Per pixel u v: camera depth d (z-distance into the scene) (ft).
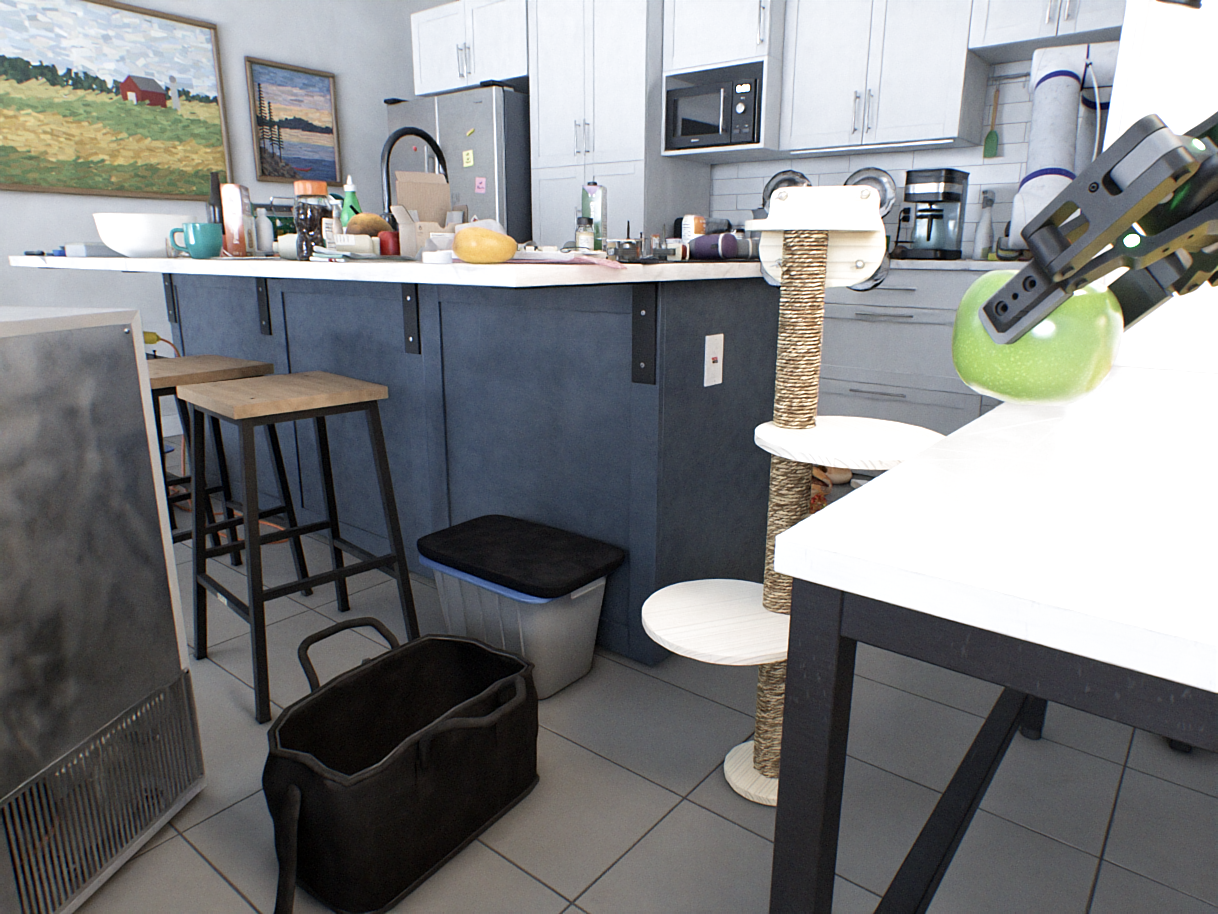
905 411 10.619
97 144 12.092
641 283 5.233
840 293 10.839
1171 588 1.529
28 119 11.395
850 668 1.879
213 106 13.298
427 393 7.174
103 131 12.126
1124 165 0.924
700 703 5.617
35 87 11.401
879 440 3.952
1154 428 2.950
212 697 5.654
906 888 3.053
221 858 4.158
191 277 9.643
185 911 3.827
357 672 4.411
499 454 6.764
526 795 4.626
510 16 13.574
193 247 6.349
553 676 5.642
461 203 14.124
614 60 12.430
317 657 6.221
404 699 4.798
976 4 9.911
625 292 5.562
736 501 6.714
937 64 10.346
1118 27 9.127
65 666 3.633
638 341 5.536
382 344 7.509
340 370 8.040
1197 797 4.668
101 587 3.811
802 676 1.860
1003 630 1.517
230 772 4.842
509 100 13.406
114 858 3.976
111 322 3.790
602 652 6.329
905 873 3.126
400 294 7.147
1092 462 2.458
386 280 4.678
